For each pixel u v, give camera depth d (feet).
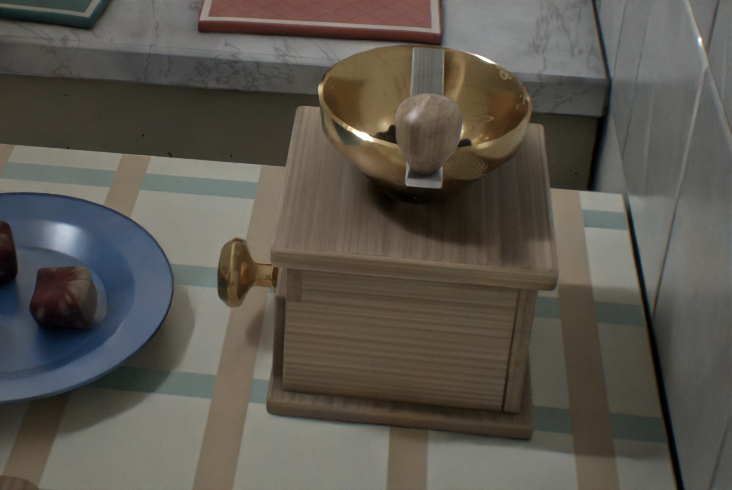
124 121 3.290
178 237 2.556
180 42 3.131
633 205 2.599
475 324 2.049
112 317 2.297
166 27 3.191
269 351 2.290
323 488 2.034
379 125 2.185
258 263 2.275
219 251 2.521
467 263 1.972
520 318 2.033
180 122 3.272
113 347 2.203
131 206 2.638
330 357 2.115
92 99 3.270
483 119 2.156
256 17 3.175
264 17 3.176
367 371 2.120
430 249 1.995
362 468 2.069
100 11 3.225
